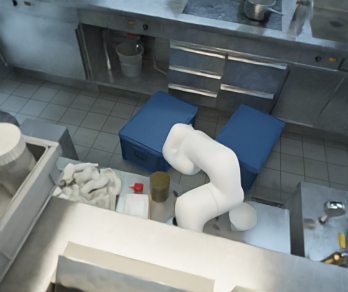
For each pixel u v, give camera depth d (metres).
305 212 1.114
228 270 0.511
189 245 0.535
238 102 2.410
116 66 2.783
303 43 1.868
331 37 1.975
